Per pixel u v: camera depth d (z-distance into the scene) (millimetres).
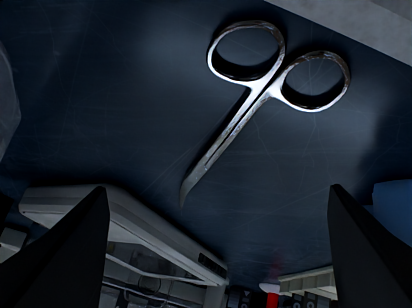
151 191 247
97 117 177
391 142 140
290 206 216
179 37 119
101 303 492
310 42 108
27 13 124
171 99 150
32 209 270
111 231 264
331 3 95
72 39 132
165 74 137
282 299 490
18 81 165
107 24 121
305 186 189
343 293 97
